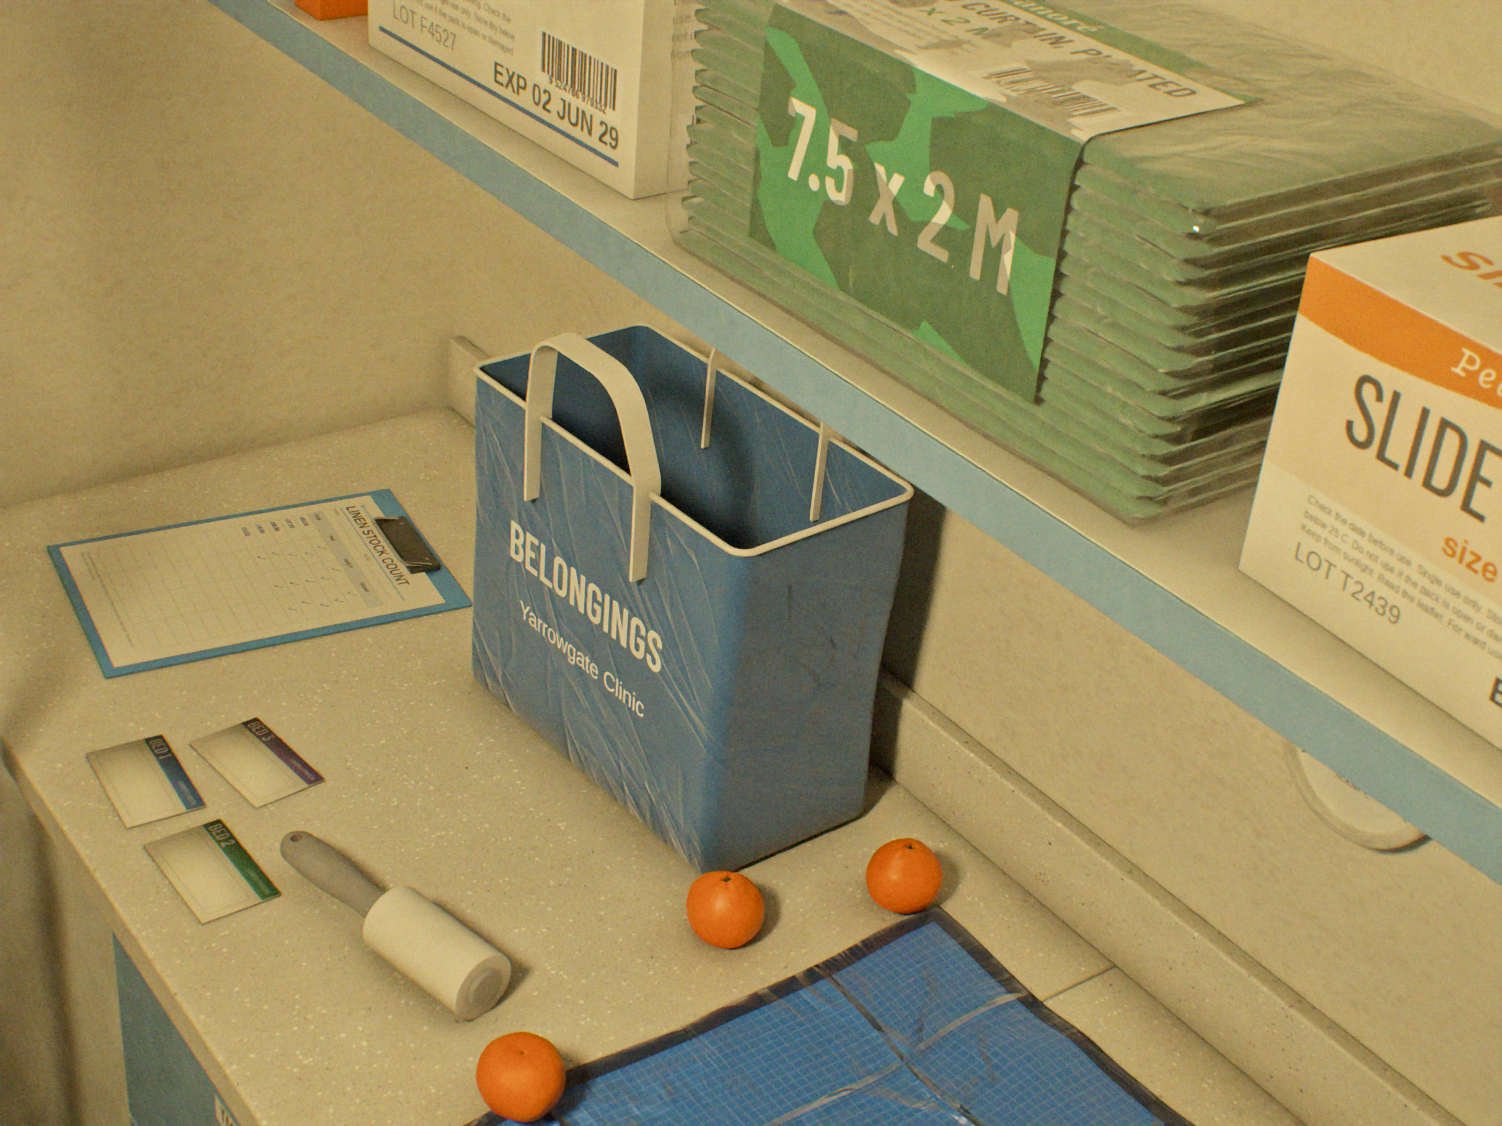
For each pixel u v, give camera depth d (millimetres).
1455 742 935
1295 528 1011
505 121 1508
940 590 1674
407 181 2136
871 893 1601
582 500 1601
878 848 1677
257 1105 1389
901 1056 1477
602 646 1633
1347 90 1154
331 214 2101
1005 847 1654
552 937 1554
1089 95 1095
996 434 1148
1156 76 1131
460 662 1851
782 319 1264
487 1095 1368
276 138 2027
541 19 1437
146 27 1899
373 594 1927
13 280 1935
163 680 1790
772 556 1484
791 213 1237
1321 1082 1430
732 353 1283
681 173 1423
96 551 1949
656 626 1566
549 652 1702
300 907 1559
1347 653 992
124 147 1939
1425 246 985
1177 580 1037
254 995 1476
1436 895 1333
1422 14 1184
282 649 1845
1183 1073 1489
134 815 1630
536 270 2079
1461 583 930
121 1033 1747
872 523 1542
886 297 1187
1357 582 984
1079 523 1078
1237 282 1042
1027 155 1068
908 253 1161
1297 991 1456
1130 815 1554
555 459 1616
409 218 2157
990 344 1126
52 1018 1946
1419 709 956
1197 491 1105
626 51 1368
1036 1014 1523
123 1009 1644
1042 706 1606
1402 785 934
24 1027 2058
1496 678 925
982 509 1125
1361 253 970
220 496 2062
